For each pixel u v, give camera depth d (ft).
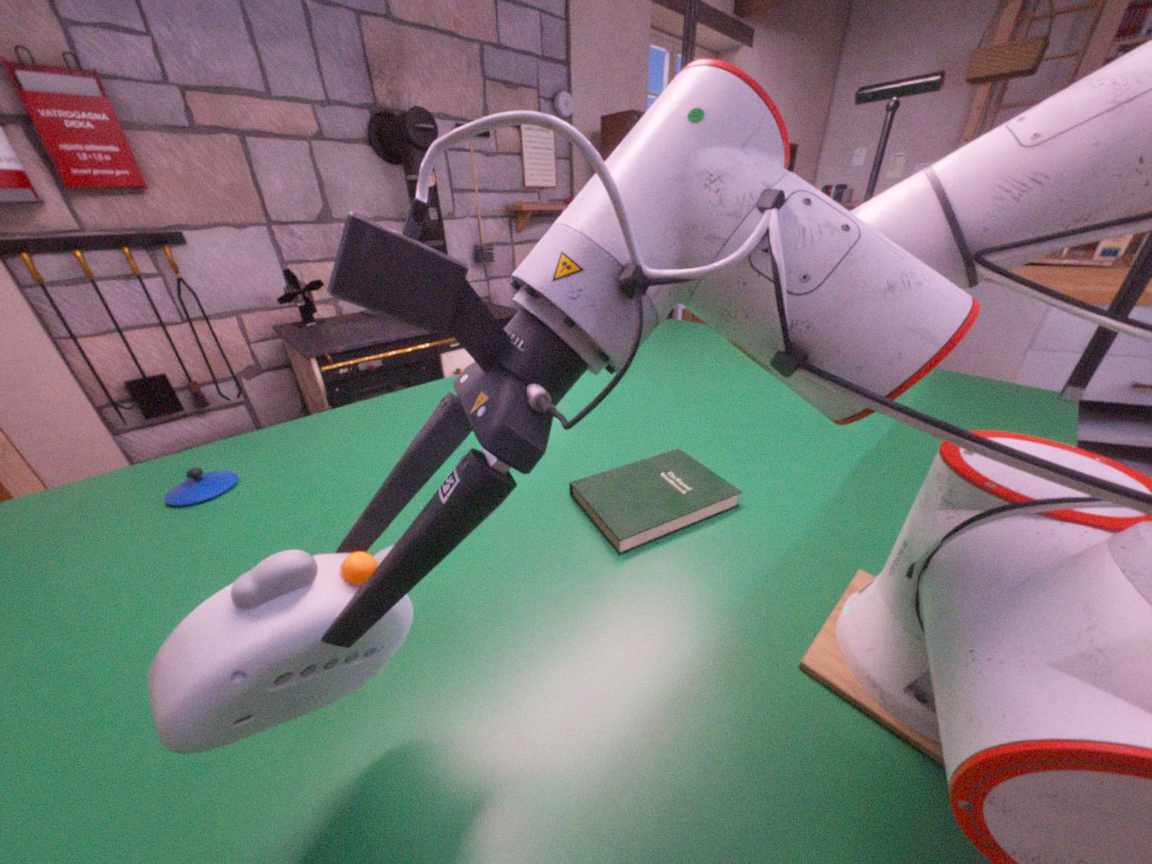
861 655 1.167
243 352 5.405
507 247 7.512
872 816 0.939
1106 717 0.486
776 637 1.346
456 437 0.878
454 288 0.560
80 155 3.870
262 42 4.585
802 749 1.062
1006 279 0.694
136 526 1.908
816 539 1.740
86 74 3.825
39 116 3.643
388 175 5.818
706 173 0.608
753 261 0.605
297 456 2.449
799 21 11.040
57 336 4.301
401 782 1.019
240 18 4.417
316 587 0.718
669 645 1.330
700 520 1.853
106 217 4.239
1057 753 0.491
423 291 0.546
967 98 11.404
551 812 0.962
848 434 2.537
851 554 1.659
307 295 5.212
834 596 1.482
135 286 4.555
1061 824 0.527
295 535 1.833
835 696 1.177
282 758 1.068
